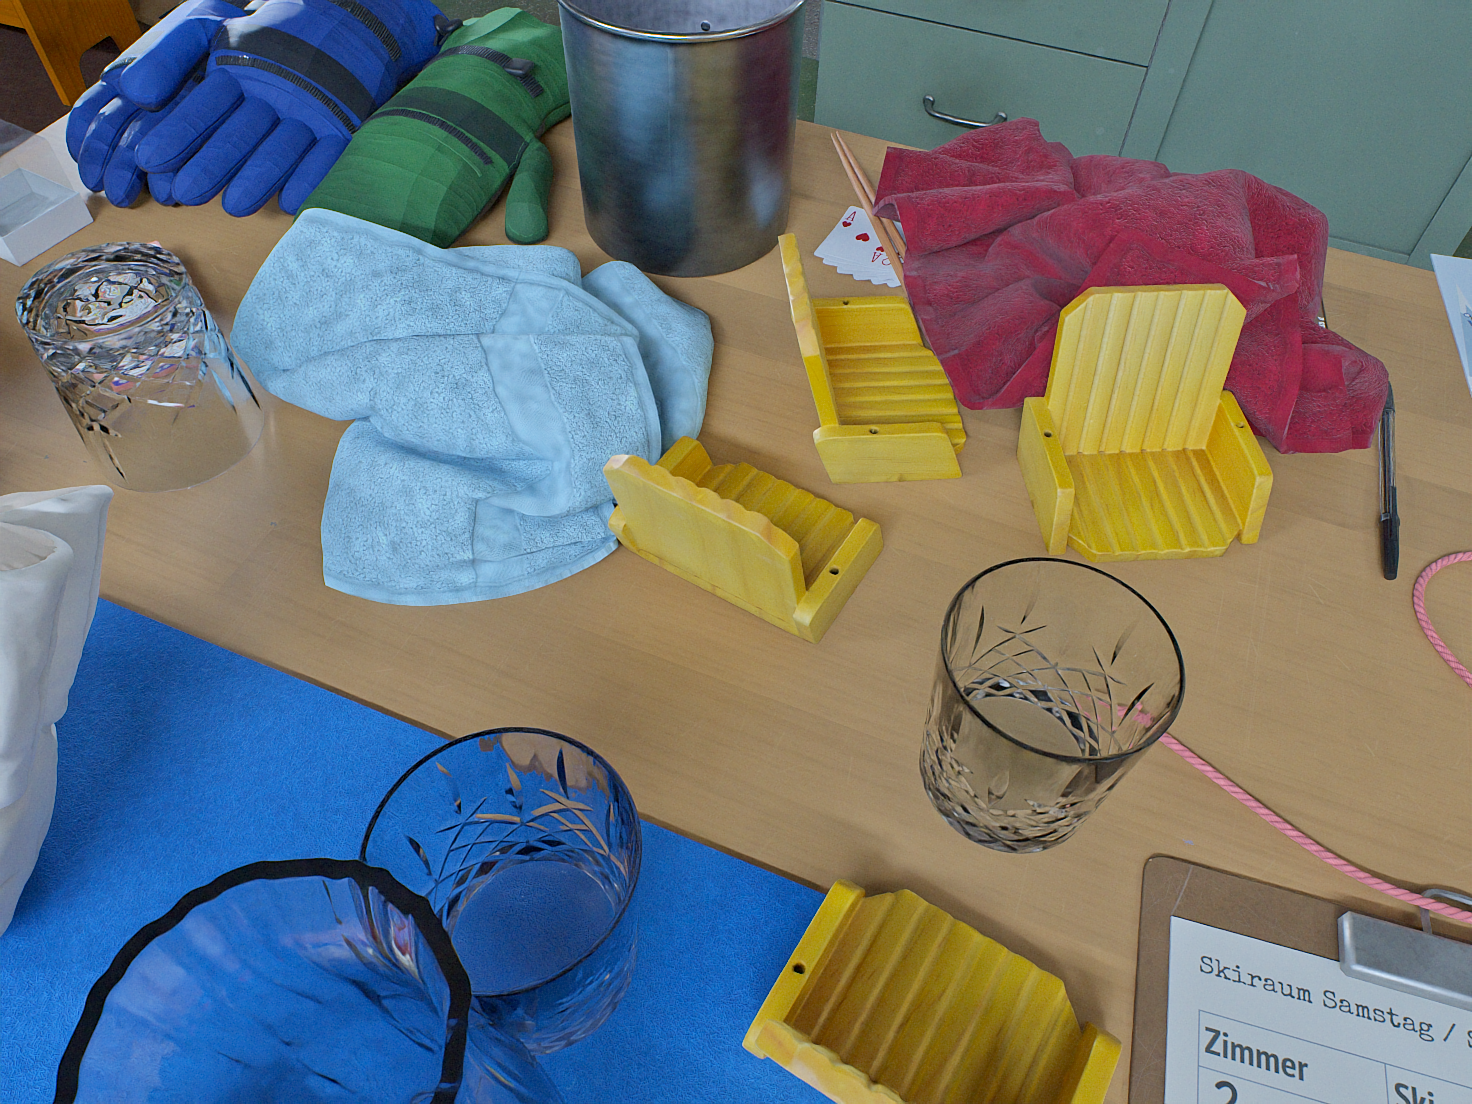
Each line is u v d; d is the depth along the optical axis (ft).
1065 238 1.875
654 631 1.581
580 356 1.623
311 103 2.153
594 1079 1.192
